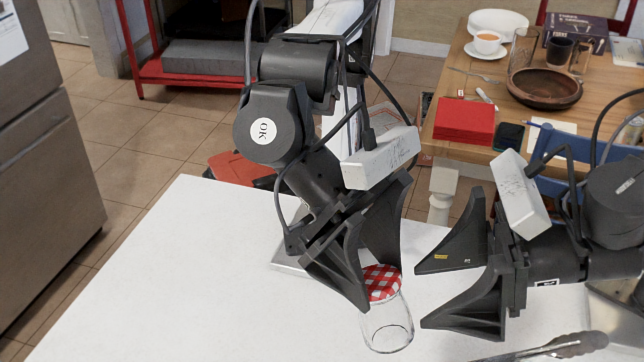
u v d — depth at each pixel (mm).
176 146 2887
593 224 481
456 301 525
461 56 2002
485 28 2054
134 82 3421
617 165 482
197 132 2989
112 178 2679
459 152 1559
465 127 1560
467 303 515
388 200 567
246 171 1901
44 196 1952
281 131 484
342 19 664
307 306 943
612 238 476
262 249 1047
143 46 3633
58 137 1961
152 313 932
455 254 596
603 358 863
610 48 2052
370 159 469
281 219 507
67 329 907
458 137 1574
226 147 2880
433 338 892
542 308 939
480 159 1551
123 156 2819
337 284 567
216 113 3139
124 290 970
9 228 1829
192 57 3130
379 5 738
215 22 3675
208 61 3126
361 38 766
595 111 1708
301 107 502
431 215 1801
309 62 550
